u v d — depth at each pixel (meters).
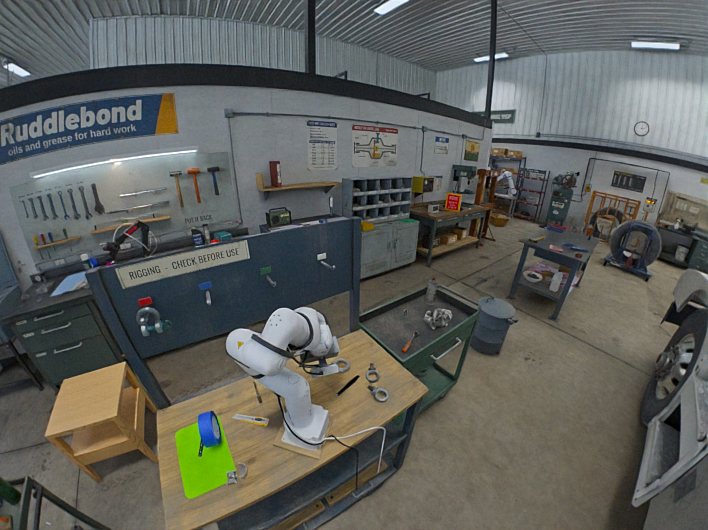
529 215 7.527
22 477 0.403
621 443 1.218
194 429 0.745
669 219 4.352
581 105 5.490
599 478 1.056
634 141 4.633
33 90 1.116
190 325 0.790
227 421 0.795
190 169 2.191
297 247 0.936
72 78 1.298
